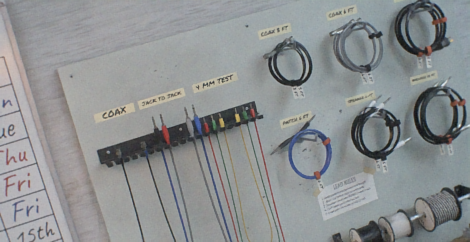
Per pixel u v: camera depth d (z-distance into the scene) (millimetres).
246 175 1911
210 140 1814
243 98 1878
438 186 2120
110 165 1702
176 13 1812
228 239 1920
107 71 1752
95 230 1822
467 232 1985
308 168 1968
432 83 2062
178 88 1817
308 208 1986
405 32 1926
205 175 1873
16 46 1679
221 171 1886
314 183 1981
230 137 1881
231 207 1910
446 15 2046
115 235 1817
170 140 1821
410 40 1916
